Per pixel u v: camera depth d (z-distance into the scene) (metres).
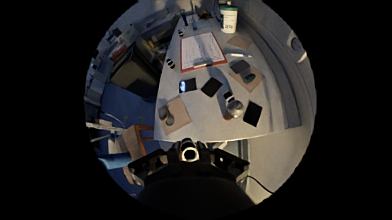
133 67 0.733
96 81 1.799
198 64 0.342
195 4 0.861
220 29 0.440
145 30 0.896
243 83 0.290
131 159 0.353
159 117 0.297
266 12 0.132
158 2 0.690
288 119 0.207
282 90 0.238
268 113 0.239
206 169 0.057
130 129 0.429
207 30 0.456
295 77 0.167
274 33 0.159
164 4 0.741
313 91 0.073
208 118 0.276
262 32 0.273
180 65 0.375
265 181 0.272
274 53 0.245
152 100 1.448
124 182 0.934
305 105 0.131
